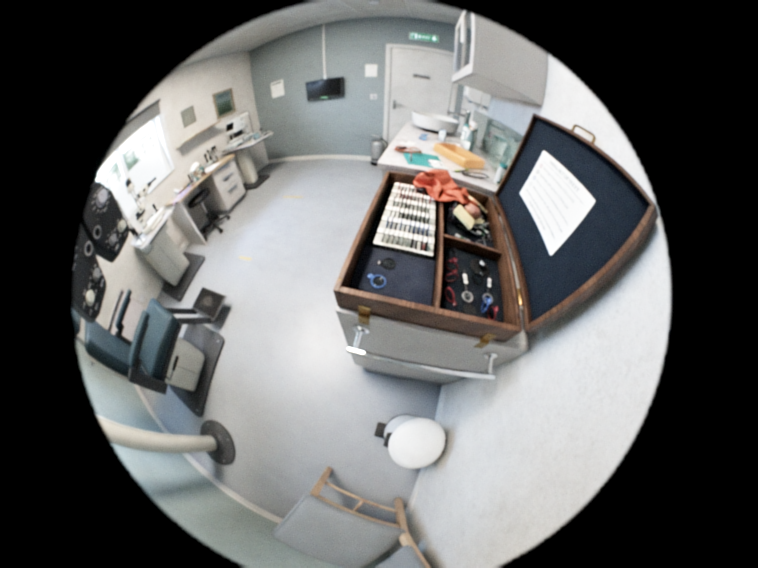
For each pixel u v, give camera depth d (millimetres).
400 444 655
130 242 817
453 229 632
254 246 1711
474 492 334
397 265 539
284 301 1413
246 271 1558
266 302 1406
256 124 2051
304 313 1368
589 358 194
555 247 316
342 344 1263
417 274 525
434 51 810
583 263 220
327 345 1257
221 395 1018
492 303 489
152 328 663
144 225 713
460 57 298
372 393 1109
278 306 1391
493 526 140
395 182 753
